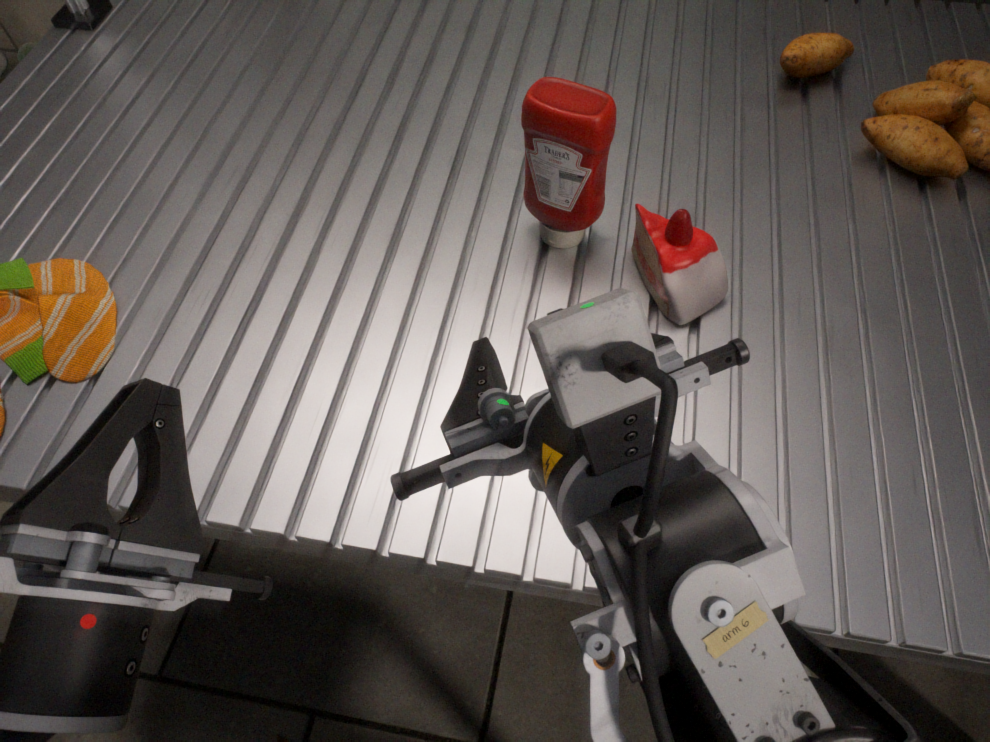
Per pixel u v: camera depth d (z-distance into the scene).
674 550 0.222
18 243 0.772
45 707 0.290
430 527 0.583
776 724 0.214
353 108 0.882
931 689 1.253
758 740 0.213
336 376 0.666
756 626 0.211
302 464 0.617
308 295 0.720
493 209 0.779
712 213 0.766
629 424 0.246
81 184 0.821
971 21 0.944
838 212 0.762
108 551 0.331
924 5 0.967
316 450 0.628
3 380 0.675
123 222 0.785
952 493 0.586
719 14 0.969
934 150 0.752
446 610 1.351
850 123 0.839
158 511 0.348
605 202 0.780
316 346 0.697
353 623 1.343
